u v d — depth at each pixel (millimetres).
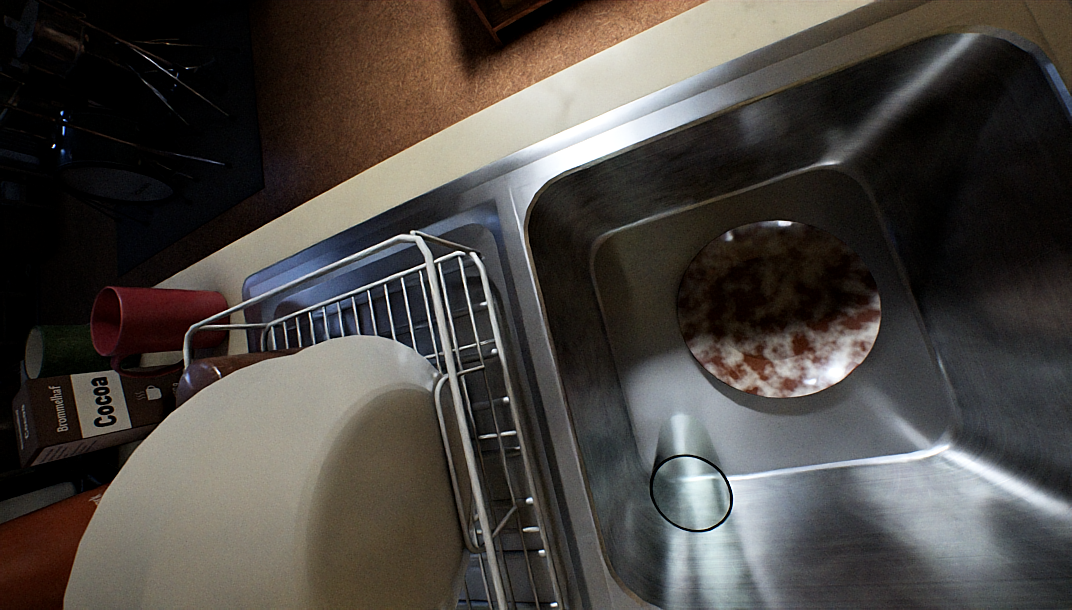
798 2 233
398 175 345
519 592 283
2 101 1397
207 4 2182
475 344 290
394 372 204
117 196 2018
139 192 2038
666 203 392
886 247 344
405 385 204
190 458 149
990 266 251
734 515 322
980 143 234
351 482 150
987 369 276
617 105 273
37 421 331
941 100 246
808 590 228
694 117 250
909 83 246
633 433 417
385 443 174
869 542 251
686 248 410
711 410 391
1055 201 201
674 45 260
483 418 302
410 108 1512
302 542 125
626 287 431
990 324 264
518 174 296
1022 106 203
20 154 2791
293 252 393
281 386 147
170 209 2164
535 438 285
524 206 293
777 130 284
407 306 313
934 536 240
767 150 316
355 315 334
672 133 258
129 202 2086
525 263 290
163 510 136
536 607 274
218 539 110
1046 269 215
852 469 339
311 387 156
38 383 346
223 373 261
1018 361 249
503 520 249
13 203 2665
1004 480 262
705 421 393
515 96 305
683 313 391
